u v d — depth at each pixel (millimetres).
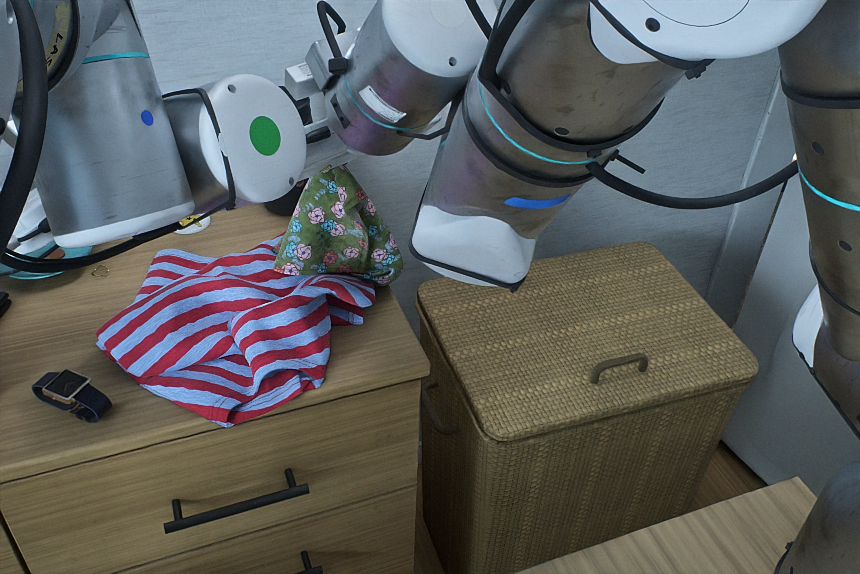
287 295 910
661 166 1543
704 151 1560
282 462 953
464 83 669
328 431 949
